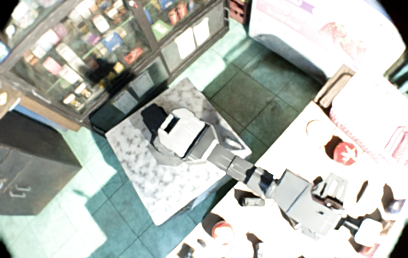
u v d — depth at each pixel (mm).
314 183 677
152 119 831
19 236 1539
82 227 1502
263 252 607
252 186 346
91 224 1502
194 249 654
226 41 1872
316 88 1608
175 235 1403
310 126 731
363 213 620
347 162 632
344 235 609
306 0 1113
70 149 1662
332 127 728
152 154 831
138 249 1402
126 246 1419
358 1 867
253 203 649
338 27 1086
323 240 616
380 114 711
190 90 913
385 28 843
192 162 403
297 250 619
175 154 419
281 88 1648
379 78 655
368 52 1042
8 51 690
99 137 1731
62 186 1542
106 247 1433
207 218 690
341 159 634
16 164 1059
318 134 715
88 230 1489
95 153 1690
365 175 658
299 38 1385
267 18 1468
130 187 1555
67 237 1490
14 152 1001
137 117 906
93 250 1436
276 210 668
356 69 1196
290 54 1576
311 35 1285
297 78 1658
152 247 1396
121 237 1444
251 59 1775
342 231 615
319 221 288
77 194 1594
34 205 1411
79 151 1716
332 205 302
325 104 760
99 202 1549
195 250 662
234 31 1899
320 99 769
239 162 374
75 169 1534
